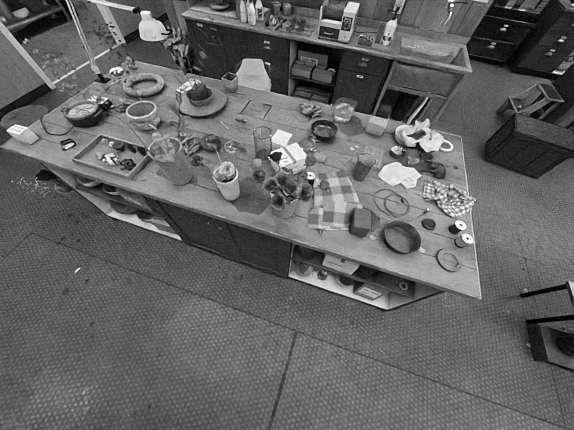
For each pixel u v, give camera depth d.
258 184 1.171
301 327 1.644
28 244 1.866
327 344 1.590
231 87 1.554
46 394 1.374
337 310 1.717
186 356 1.513
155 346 1.535
